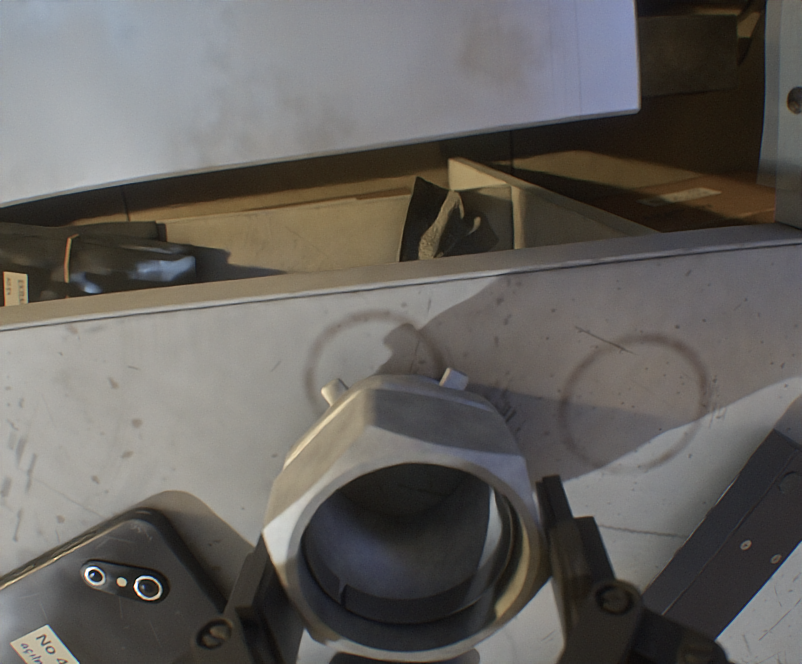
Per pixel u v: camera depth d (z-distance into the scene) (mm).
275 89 178
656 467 216
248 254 533
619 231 310
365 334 193
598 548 153
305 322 190
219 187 899
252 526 215
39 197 185
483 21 175
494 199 529
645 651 123
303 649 236
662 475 217
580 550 144
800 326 200
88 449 201
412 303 190
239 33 173
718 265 191
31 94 174
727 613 212
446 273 189
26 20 166
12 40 168
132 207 901
